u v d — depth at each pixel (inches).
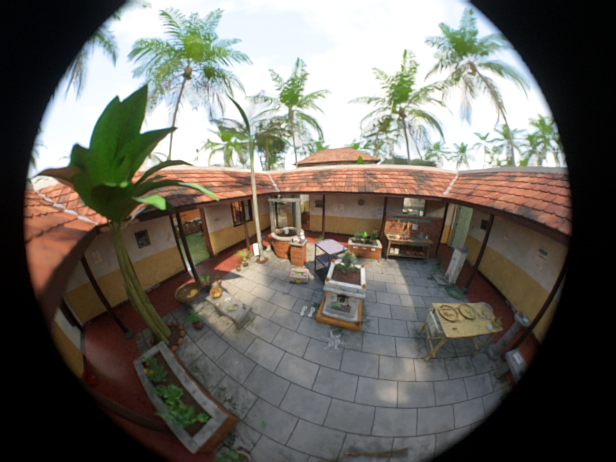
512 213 29.83
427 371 35.18
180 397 21.54
